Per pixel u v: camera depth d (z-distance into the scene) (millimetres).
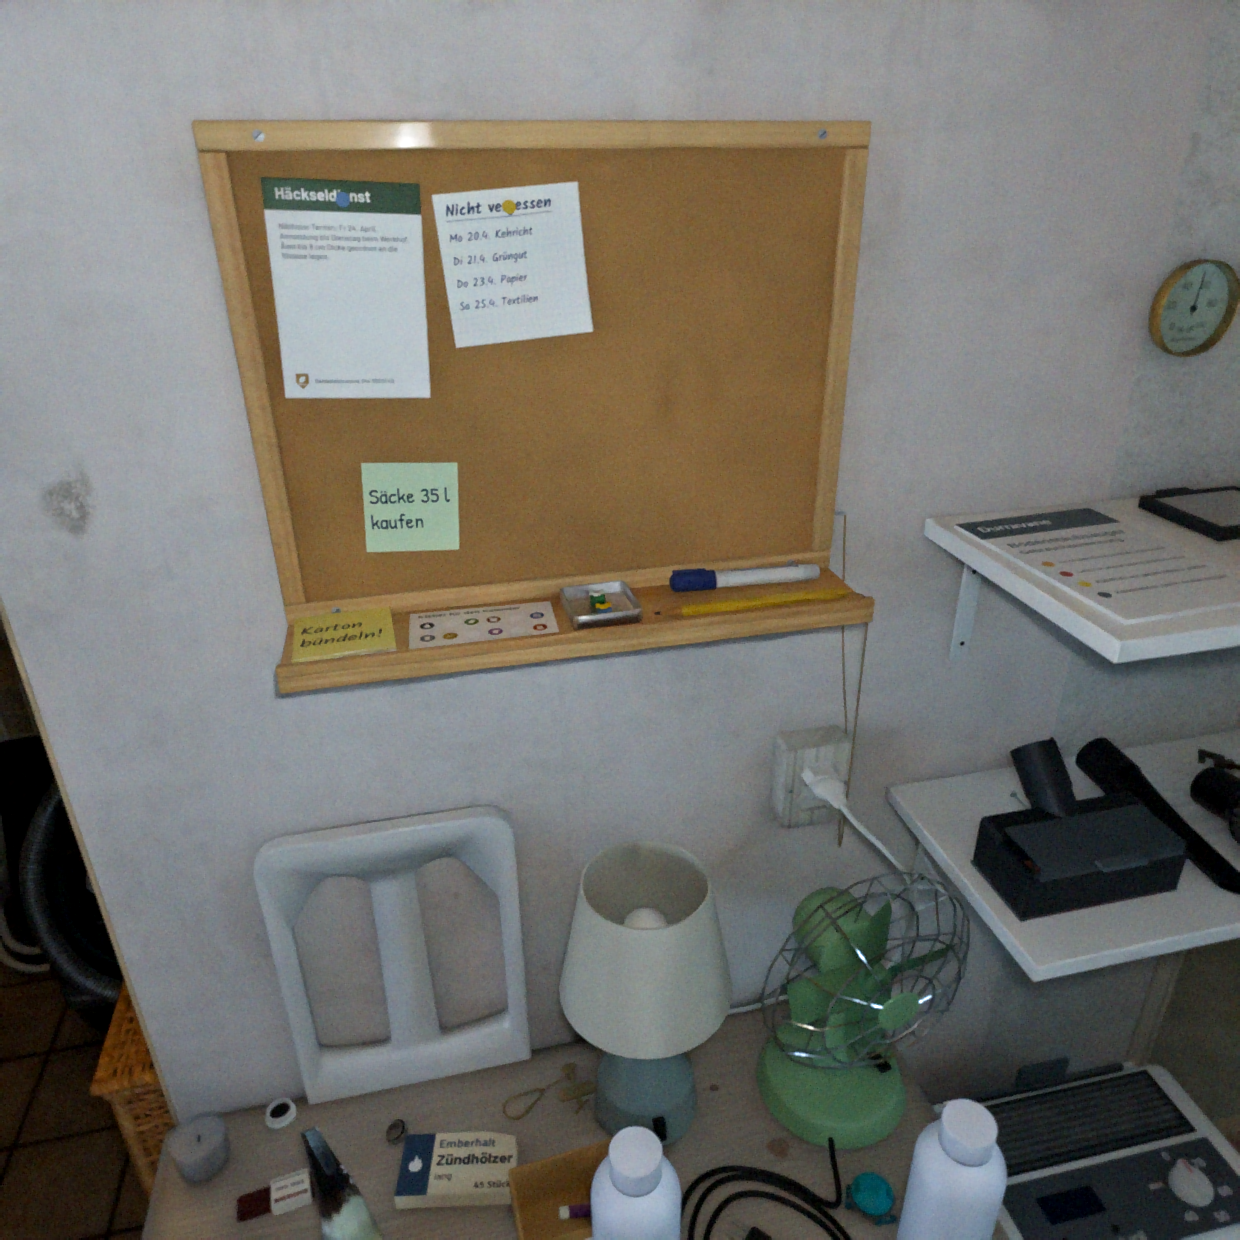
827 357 771
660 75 662
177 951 885
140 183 616
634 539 802
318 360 678
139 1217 1542
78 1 569
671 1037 826
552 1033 1053
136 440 684
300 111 620
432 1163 902
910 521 872
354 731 829
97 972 1706
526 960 996
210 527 723
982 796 989
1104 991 1272
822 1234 859
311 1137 786
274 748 818
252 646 773
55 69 581
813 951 902
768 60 674
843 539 854
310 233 643
